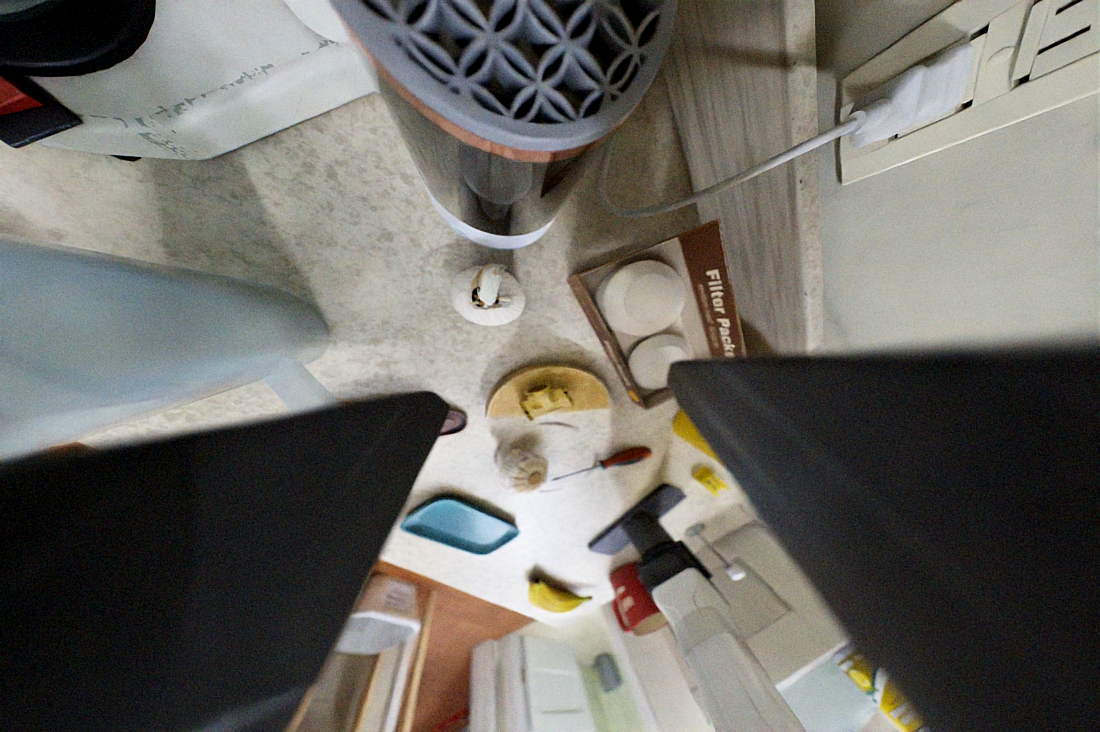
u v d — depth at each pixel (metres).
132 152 0.136
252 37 0.121
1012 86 0.115
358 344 0.213
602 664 2.783
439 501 0.285
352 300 0.200
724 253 0.194
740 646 0.201
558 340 0.262
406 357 0.228
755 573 0.520
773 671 0.401
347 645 1.303
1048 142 0.118
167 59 0.117
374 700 1.294
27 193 0.140
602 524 0.414
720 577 0.531
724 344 0.258
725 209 0.223
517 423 0.289
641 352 0.278
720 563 0.553
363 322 0.208
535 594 0.390
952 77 0.116
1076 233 0.127
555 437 0.313
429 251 0.201
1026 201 0.131
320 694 1.162
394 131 0.169
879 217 0.176
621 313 0.231
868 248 0.191
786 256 0.209
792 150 0.134
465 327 0.231
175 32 0.115
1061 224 0.128
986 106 0.121
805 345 0.248
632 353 0.280
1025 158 0.125
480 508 0.318
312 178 0.167
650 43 0.076
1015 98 0.115
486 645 2.041
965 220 0.150
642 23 0.074
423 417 0.070
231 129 0.138
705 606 0.239
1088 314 0.138
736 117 0.176
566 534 0.398
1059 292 0.141
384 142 0.169
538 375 0.243
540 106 0.078
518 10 0.066
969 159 0.136
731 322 0.232
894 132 0.138
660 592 0.282
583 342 0.270
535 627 2.206
